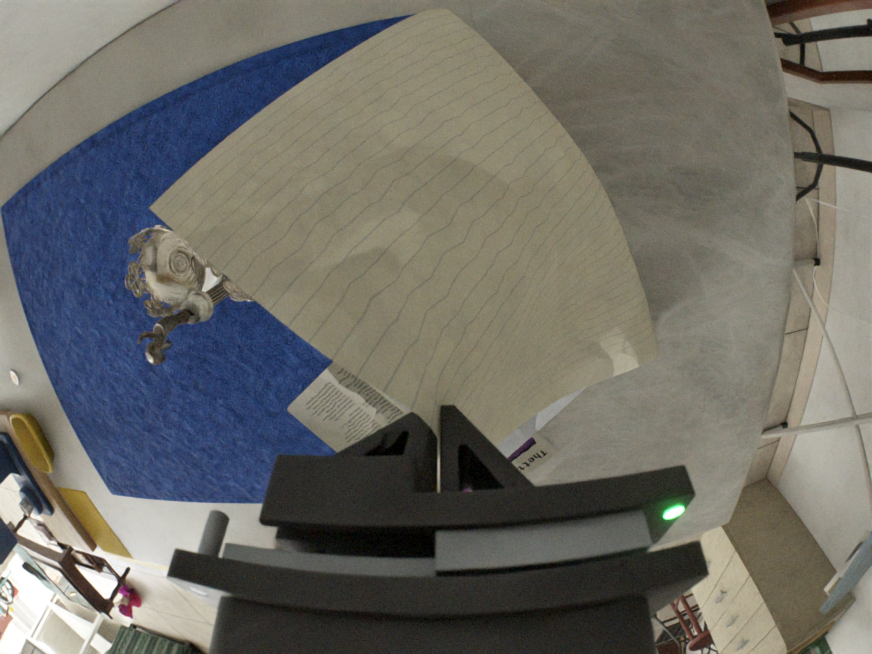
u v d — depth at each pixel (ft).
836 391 3.314
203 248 0.401
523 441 1.195
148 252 0.873
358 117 0.496
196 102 0.819
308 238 0.410
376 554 0.263
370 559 0.234
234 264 0.394
